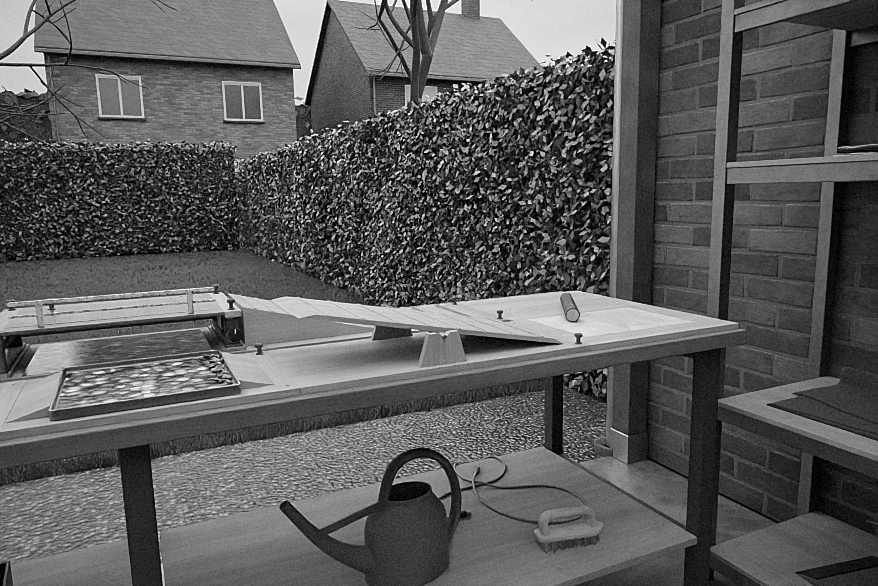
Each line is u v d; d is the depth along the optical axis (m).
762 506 2.041
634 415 2.419
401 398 1.050
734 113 1.508
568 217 3.391
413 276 5.437
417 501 1.286
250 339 1.273
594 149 3.226
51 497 2.273
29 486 2.364
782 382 1.938
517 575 1.321
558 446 1.963
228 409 0.935
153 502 0.933
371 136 6.029
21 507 2.203
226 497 2.246
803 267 1.844
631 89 2.248
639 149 2.255
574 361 1.195
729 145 1.515
